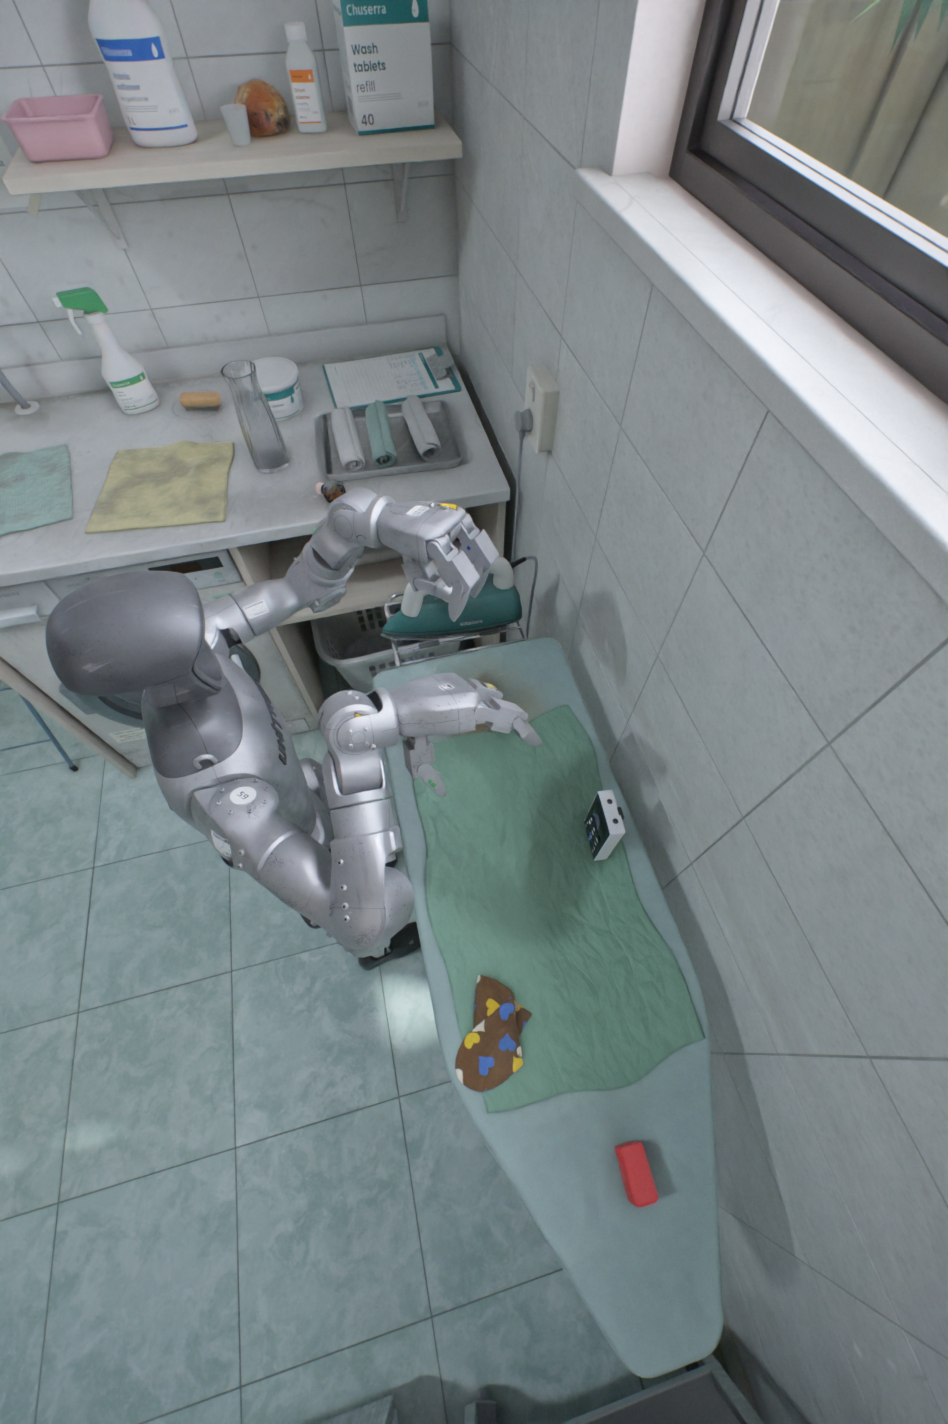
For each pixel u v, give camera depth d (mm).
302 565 729
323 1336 1168
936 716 390
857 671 449
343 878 514
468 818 858
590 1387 1131
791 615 508
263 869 554
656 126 613
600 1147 651
